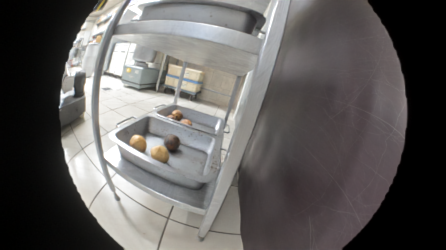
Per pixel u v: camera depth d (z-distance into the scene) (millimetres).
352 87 142
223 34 166
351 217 51
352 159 111
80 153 219
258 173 436
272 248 148
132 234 133
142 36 178
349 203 74
